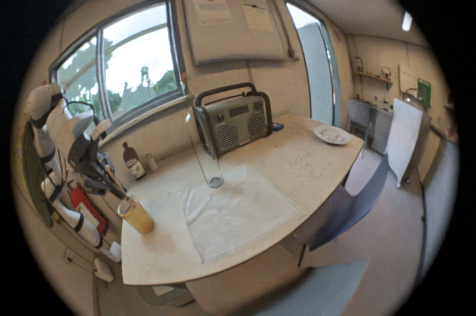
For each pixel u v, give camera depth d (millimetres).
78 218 135
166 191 425
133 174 490
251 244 234
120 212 232
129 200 195
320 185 319
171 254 221
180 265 196
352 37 749
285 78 787
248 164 474
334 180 315
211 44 495
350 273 76
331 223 437
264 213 296
